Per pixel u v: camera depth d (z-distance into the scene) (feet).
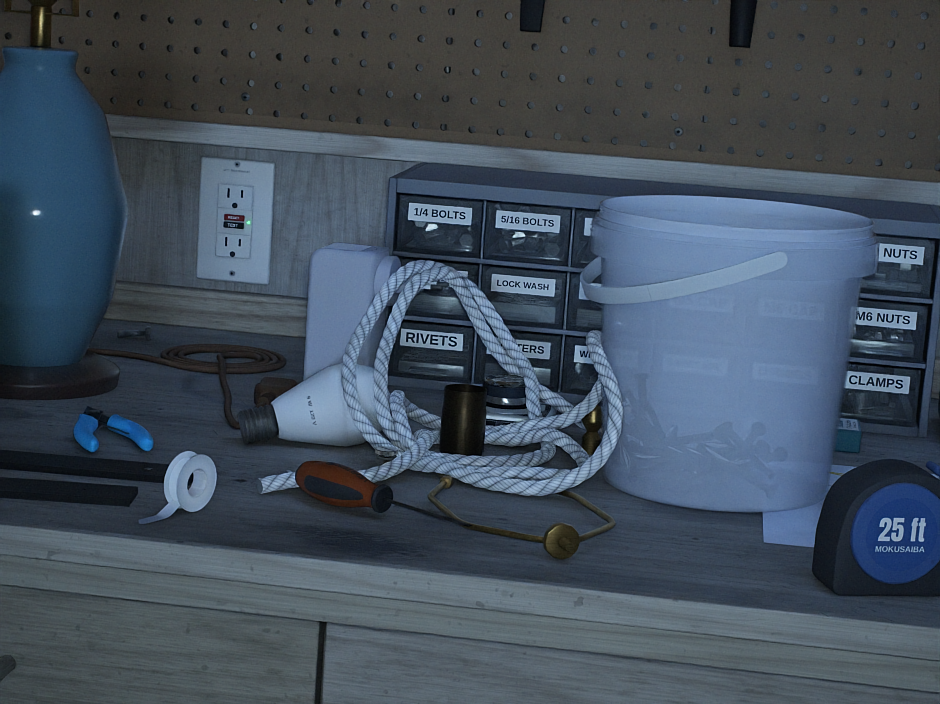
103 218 5.079
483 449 4.849
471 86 5.928
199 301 6.174
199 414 5.042
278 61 6.002
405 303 4.894
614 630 3.836
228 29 6.008
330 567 3.893
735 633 3.795
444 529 4.164
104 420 4.825
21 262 5.006
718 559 4.086
